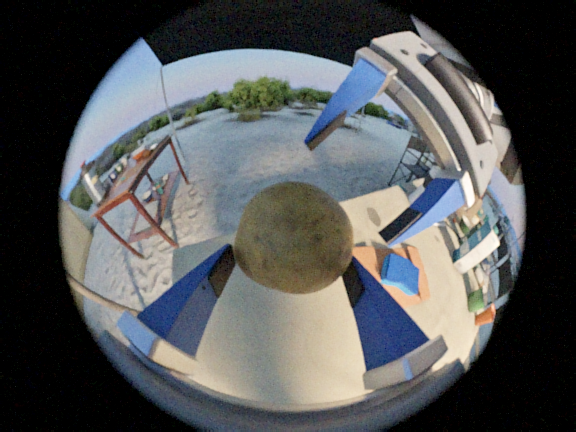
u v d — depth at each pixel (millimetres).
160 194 1017
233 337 164
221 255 76
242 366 130
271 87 5235
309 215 56
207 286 58
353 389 95
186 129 3827
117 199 397
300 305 214
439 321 146
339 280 246
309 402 84
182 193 1411
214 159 1959
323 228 55
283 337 175
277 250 54
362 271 70
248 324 184
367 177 1859
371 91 54
